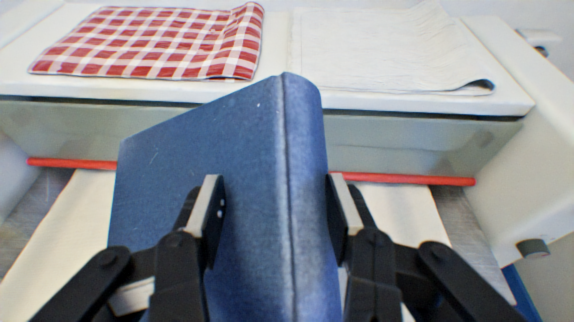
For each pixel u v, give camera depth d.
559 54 0.633
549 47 0.575
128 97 0.382
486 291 0.072
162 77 0.376
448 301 0.074
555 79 0.388
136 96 0.380
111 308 0.083
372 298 0.065
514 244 0.413
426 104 0.368
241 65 0.383
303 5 0.577
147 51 0.416
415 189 0.494
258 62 0.413
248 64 0.389
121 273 0.079
